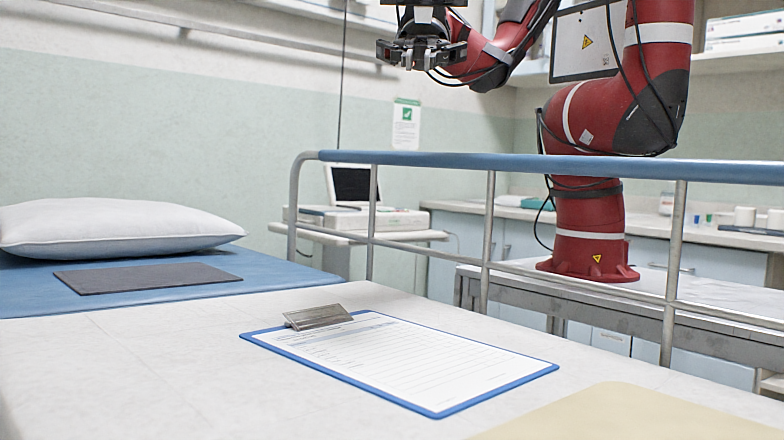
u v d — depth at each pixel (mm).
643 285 1159
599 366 709
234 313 865
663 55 972
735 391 642
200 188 1988
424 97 2591
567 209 1222
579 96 1098
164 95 1883
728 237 1674
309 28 2192
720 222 2071
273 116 2134
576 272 1204
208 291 1010
